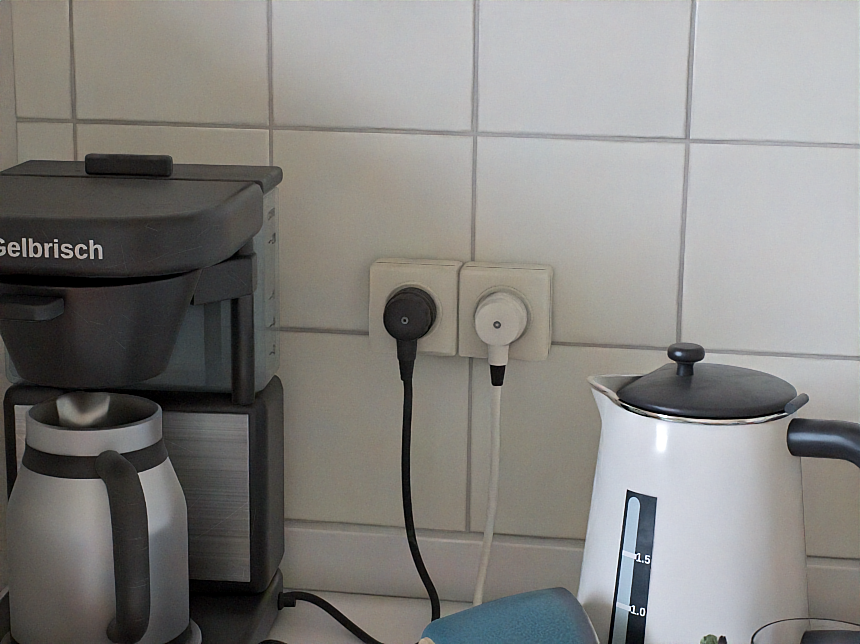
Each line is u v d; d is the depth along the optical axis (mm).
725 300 1223
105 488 1050
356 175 1249
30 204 1021
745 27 1179
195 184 1111
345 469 1301
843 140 1184
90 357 1023
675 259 1223
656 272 1227
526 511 1284
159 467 1079
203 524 1186
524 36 1206
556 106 1213
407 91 1229
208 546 1189
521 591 1281
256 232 1120
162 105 1262
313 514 1314
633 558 1054
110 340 1020
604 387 1096
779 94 1185
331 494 1307
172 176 1146
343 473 1302
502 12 1205
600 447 1098
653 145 1208
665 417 1035
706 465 1030
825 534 1248
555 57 1206
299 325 1282
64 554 1048
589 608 1090
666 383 1066
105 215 985
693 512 1034
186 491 1182
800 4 1169
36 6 1262
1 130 1294
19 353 1037
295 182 1258
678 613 1043
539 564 1274
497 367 1199
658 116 1202
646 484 1045
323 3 1225
